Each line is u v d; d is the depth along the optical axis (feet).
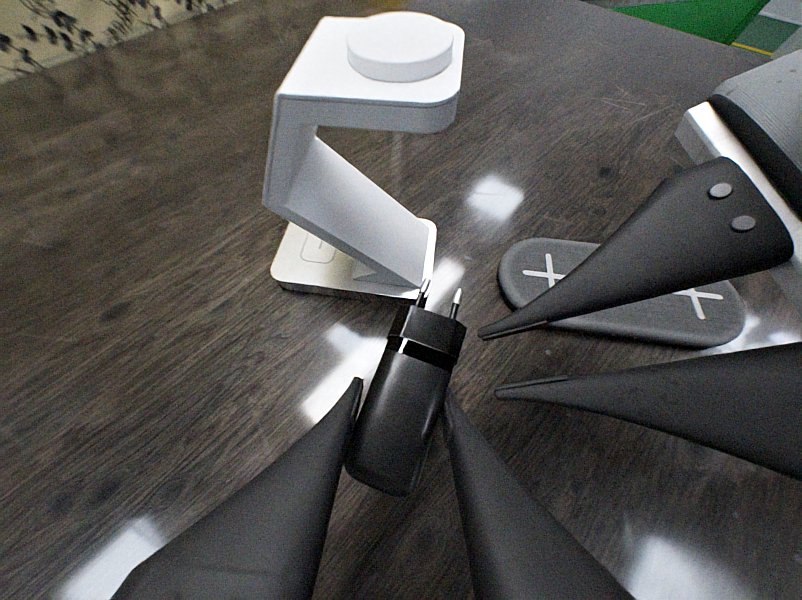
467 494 0.231
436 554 0.490
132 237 0.801
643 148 0.987
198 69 1.216
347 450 0.308
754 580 0.475
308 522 0.190
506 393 0.309
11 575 0.475
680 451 0.563
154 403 0.600
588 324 0.642
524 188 0.895
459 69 0.316
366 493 0.529
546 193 0.886
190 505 0.520
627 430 0.580
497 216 0.842
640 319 0.647
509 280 0.693
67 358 0.643
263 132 1.020
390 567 0.482
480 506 0.215
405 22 0.335
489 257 0.774
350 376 0.627
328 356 0.647
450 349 0.387
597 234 0.812
